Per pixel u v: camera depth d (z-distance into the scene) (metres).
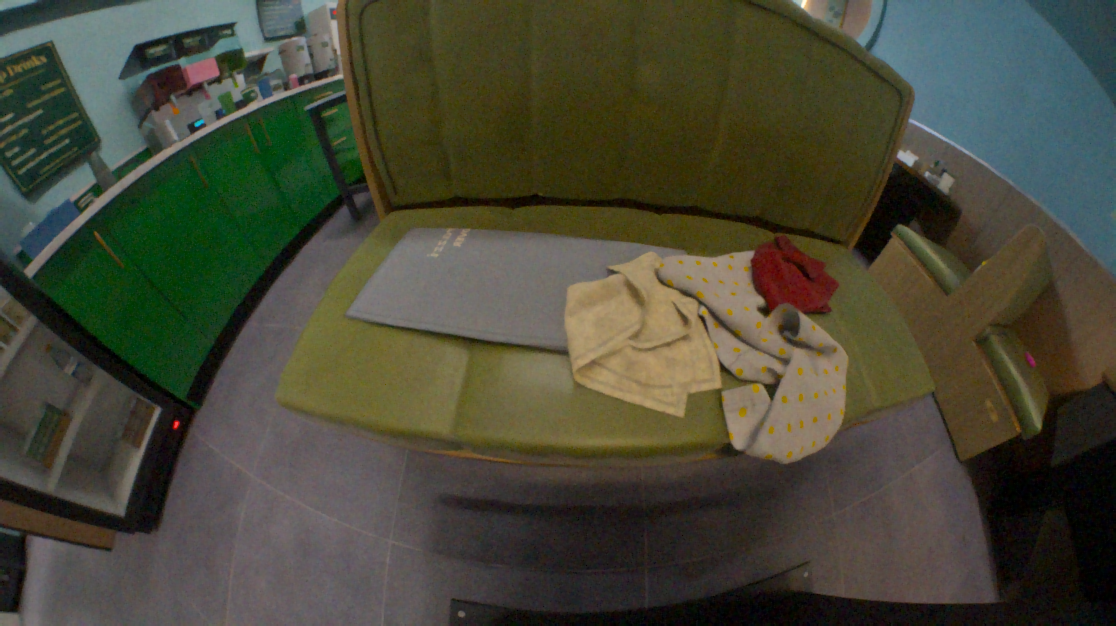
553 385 0.282
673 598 0.386
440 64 0.323
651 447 0.244
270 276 0.982
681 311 0.310
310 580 0.312
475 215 0.496
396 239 0.441
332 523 0.431
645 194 0.512
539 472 0.586
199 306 0.531
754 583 0.373
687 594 0.388
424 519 0.488
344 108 1.198
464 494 0.540
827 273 0.430
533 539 0.485
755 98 0.336
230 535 0.288
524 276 0.371
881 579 0.258
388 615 0.315
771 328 0.318
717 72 0.321
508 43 0.306
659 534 0.489
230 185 0.601
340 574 0.350
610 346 0.284
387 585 0.366
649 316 0.322
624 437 0.249
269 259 0.923
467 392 0.279
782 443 0.225
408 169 0.460
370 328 0.315
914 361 0.284
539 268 0.382
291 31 0.759
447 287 0.355
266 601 0.216
